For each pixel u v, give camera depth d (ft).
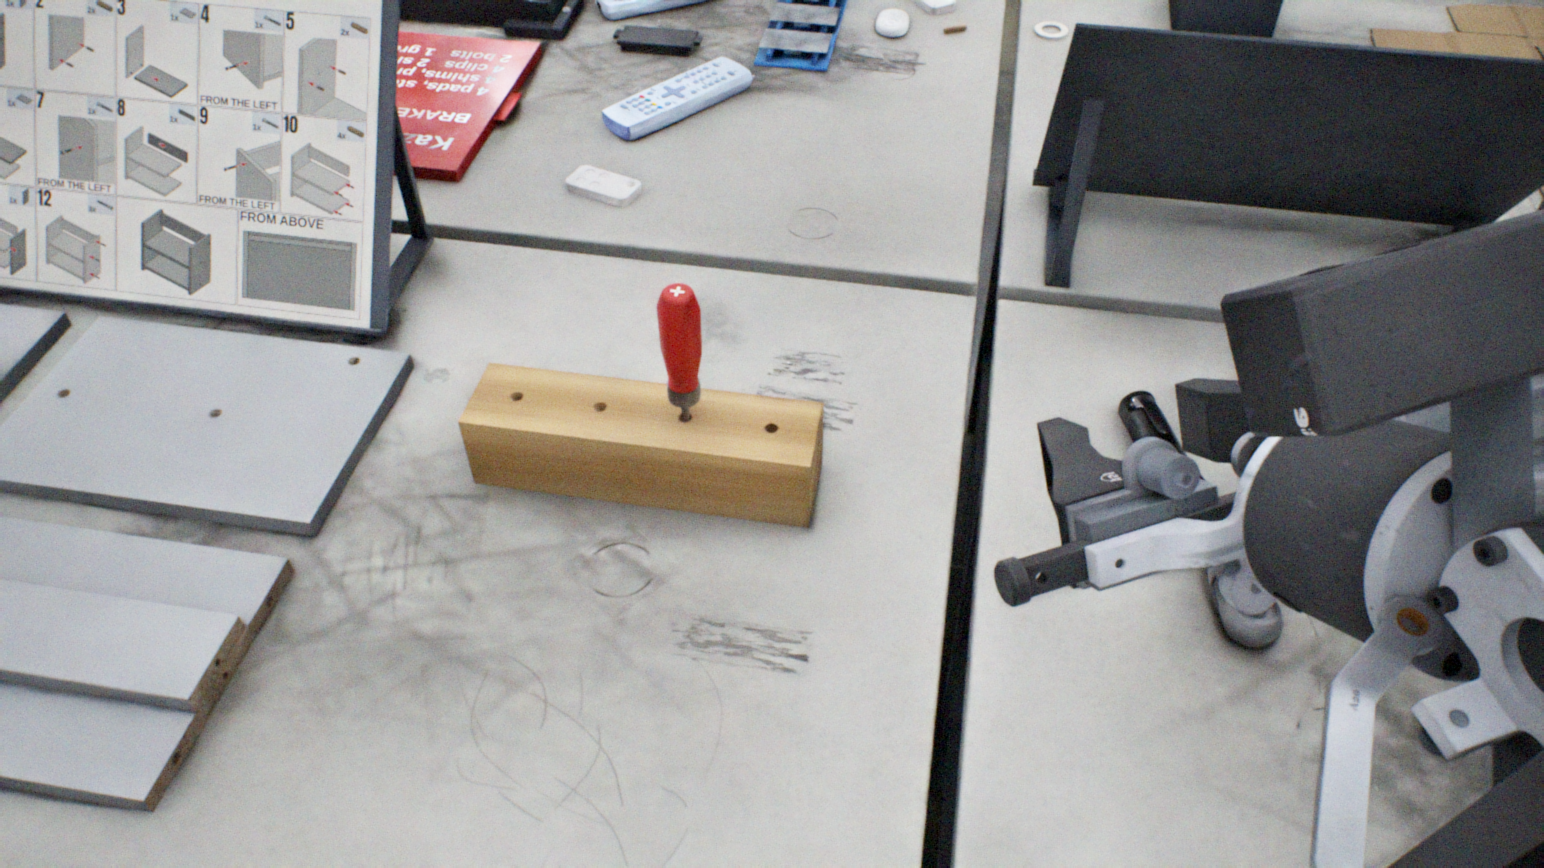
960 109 4.557
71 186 3.629
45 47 3.567
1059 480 1.162
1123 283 3.805
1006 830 2.506
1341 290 0.728
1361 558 0.908
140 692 2.623
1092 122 3.375
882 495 3.169
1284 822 2.519
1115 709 2.711
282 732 2.669
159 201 3.596
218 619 2.757
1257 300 0.760
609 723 2.685
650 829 2.508
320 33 3.441
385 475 3.219
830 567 2.998
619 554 3.028
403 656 2.811
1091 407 3.405
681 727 2.678
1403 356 0.737
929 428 3.346
